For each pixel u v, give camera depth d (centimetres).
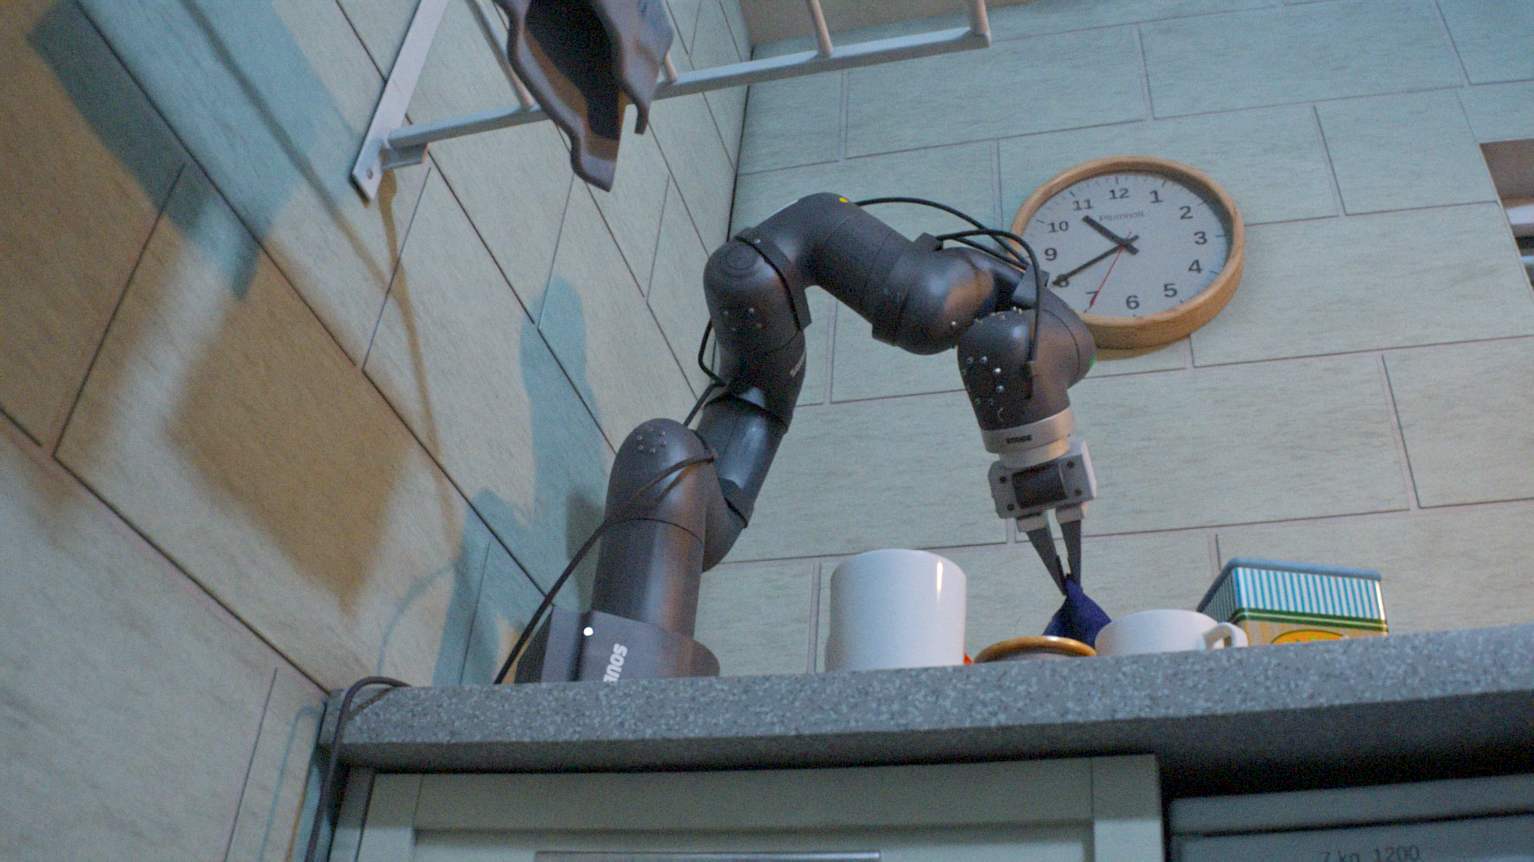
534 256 124.7
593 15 80.9
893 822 74.3
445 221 107.9
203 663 73.9
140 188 71.7
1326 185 166.0
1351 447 143.7
